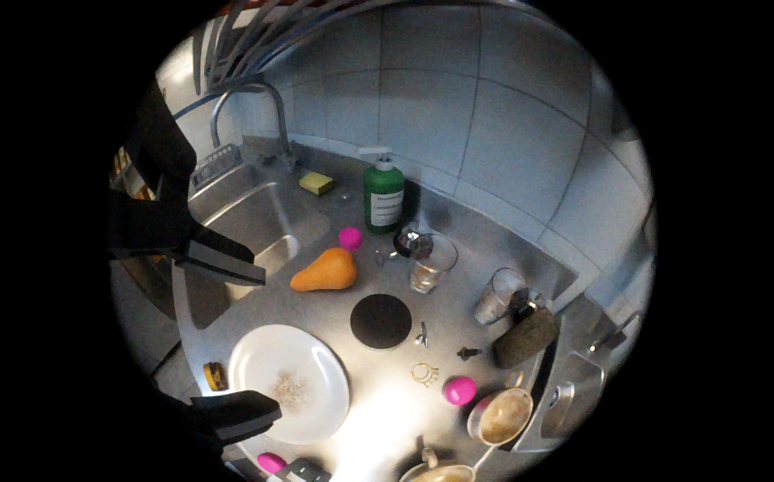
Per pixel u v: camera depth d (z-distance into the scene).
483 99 0.206
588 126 0.091
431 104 0.270
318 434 0.117
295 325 0.252
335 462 0.087
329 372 0.193
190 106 0.528
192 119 0.620
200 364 0.145
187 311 0.212
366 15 0.175
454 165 0.318
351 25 0.210
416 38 0.185
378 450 0.112
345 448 0.112
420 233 0.342
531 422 0.093
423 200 0.393
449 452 0.097
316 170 0.607
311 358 0.208
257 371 0.174
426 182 0.383
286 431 0.110
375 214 0.363
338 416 0.143
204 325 0.243
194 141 0.749
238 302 0.263
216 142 0.340
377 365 0.218
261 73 0.484
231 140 1.062
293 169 0.634
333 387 0.178
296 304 0.280
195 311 0.240
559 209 0.206
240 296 0.515
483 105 0.213
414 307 0.287
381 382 0.198
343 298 0.296
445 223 0.387
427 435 0.129
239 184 0.784
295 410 0.143
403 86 0.276
